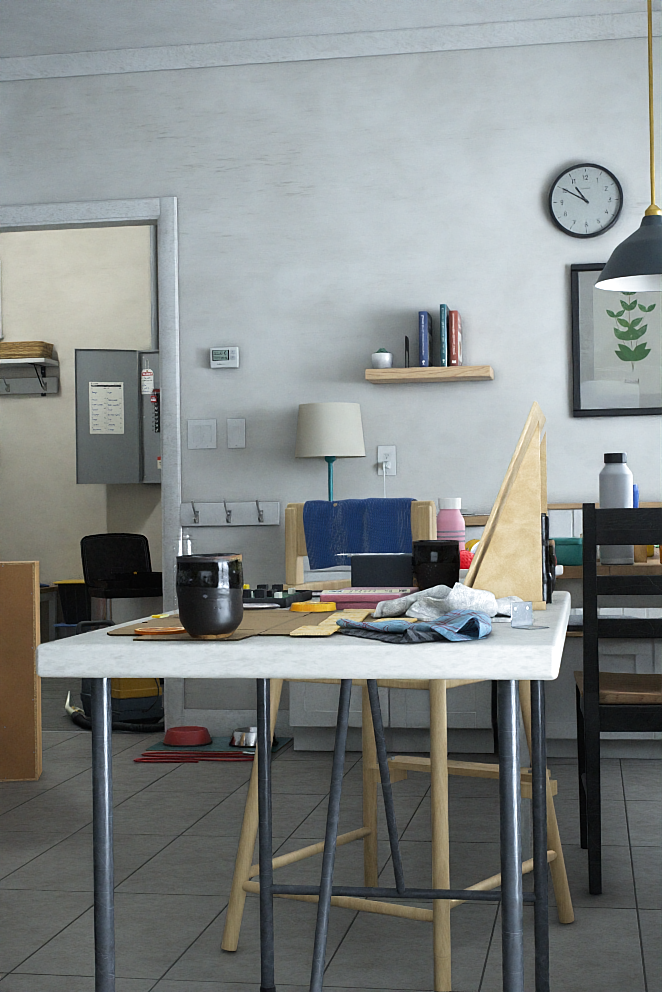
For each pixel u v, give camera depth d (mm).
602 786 4702
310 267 5819
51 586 8746
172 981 2820
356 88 5793
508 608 2019
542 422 2520
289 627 1927
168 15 5502
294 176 5833
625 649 5173
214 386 5883
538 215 5666
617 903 3323
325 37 5758
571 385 5640
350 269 5792
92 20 5545
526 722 3144
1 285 8920
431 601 2008
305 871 3660
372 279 5776
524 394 5670
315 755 5376
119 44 5835
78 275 8836
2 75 6035
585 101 5639
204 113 5899
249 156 5865
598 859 3401
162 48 5869
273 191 5847
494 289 5693
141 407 8681
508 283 5684
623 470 3554
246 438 5859
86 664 1757
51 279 8865
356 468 5781
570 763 5128
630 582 3395
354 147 5793
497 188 5694
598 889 3396
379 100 5777
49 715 6544
